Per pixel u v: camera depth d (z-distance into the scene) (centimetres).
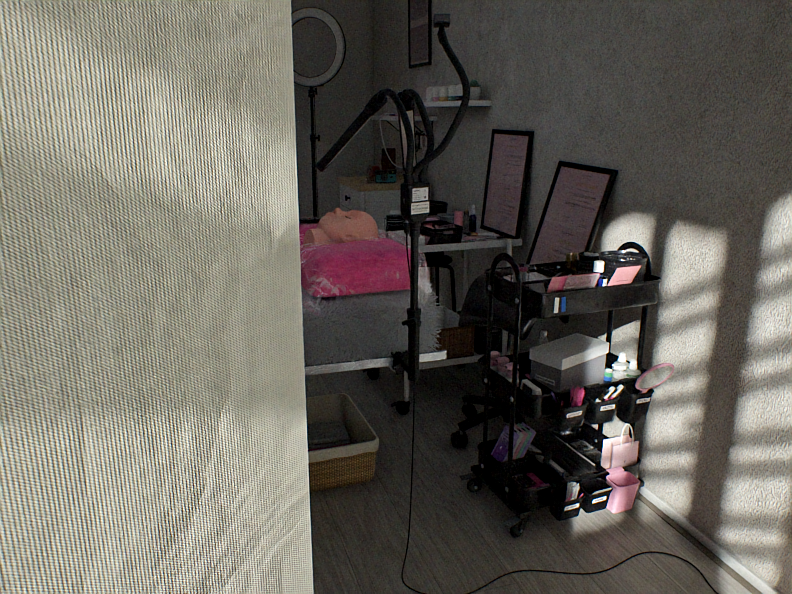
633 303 179.6
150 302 16.0
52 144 13.5
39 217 13.5
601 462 198.2
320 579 170.4
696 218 177.6
